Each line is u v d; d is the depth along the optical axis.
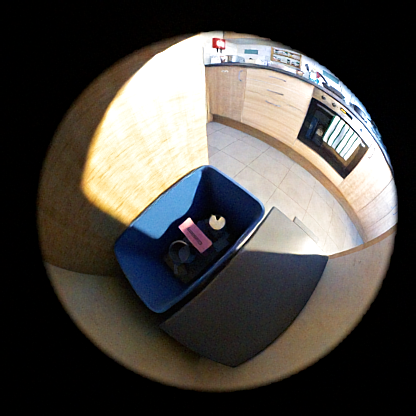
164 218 0.355
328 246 0.628
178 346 0.207
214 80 0.696
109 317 0.122
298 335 0.092
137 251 0.330
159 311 0.174
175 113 0.170
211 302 0.178
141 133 0.151
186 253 0.466
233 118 1.054
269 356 0.080
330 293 0.118
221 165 0.937
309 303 0.156
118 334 0.090
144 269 0.303
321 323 0.072
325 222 0.715
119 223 0.233
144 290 0.216
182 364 0.111
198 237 0.348
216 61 0.447
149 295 0.215
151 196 0.281
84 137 0.061
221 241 0.508
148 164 0.213
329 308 0.087
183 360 0.135
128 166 0.176
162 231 0.390
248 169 0.920
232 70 0.494
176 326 0.149
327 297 0.118
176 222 0.426
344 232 0.658
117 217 0.219
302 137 0.696
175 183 0.325
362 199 0.445
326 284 0.152
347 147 0.354
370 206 0.358
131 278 0.209
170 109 0.154
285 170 0.931
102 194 0.155
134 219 0.274
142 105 0.109
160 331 0.240
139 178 0.217
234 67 0.449
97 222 0.169
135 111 0.108
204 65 0.507
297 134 0.716
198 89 0.149
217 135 1.151
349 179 0.517
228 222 0.535
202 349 0.121
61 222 0.070
